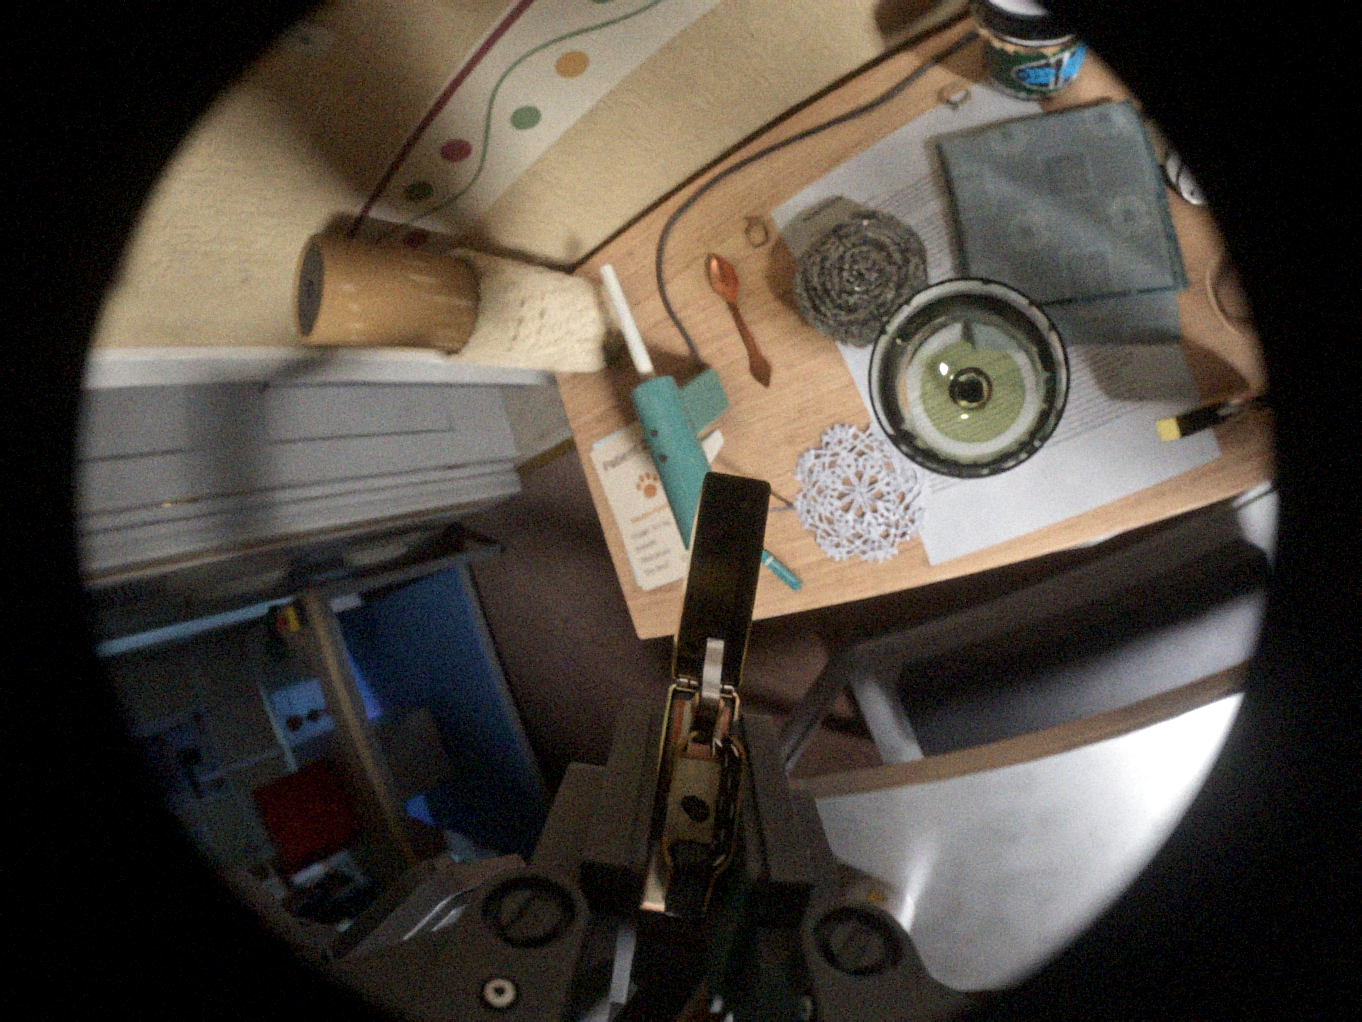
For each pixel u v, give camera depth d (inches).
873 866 19.38
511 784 66.94
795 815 2.25
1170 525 26.81
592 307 16.68
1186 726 12.17
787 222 14.40
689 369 17.03
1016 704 29.70
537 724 75.75
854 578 14.75
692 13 9.88
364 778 48.98
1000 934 16.09
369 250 10.64
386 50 8.21
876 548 14.21
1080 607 29.75
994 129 10.40
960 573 13.01
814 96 13.99
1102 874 13.73
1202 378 8.92
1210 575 22.20
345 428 50.34
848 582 14.87
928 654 36.65
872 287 12.34
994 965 16.19
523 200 15.23
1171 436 8.53
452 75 9.59
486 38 8.94
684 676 3.42
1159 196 8.60
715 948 2.21
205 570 47.78
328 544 62.46
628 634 61.90
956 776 17.16
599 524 62.17
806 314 13.65
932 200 12.02
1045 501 11.54
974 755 17.94
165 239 9.65
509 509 71.84
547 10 8.74
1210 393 8.84
